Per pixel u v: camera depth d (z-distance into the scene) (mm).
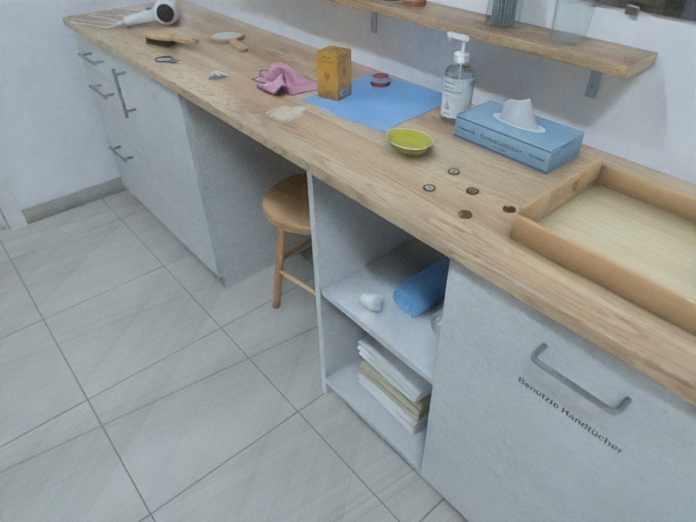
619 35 963
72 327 1794
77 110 2222
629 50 935
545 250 780
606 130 1056
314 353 1688
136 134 1942
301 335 1752
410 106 1253
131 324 1802
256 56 1576
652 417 683
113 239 2201
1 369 1651
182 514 1282
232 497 1315
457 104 1132
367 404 1438
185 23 1891
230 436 1452
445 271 1244
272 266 2045
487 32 1047
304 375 1618
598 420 759
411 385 1260
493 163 1023
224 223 1794
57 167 2276
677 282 725
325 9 1556
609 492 803
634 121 1006
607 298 713
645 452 717
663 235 814
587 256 729
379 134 1133
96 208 2396
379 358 1332
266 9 1788
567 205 885
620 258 769
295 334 1756
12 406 1540
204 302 1886
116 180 2471
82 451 1421
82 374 1631
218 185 1705
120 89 1749
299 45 1661
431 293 1208
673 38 899
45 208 2315
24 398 1562
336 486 1334
